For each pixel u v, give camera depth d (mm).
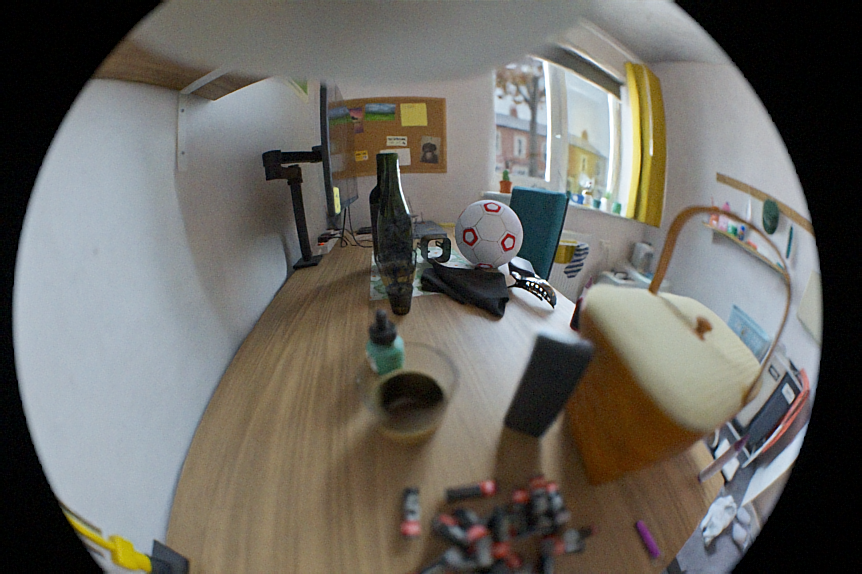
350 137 588
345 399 268
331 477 182
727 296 624
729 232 472
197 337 260
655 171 865
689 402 63
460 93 843
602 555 82
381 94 808
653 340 108
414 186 1111
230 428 210
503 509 132
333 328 397
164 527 71
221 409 232
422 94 833
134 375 123
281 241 620
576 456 182
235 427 213
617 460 114
